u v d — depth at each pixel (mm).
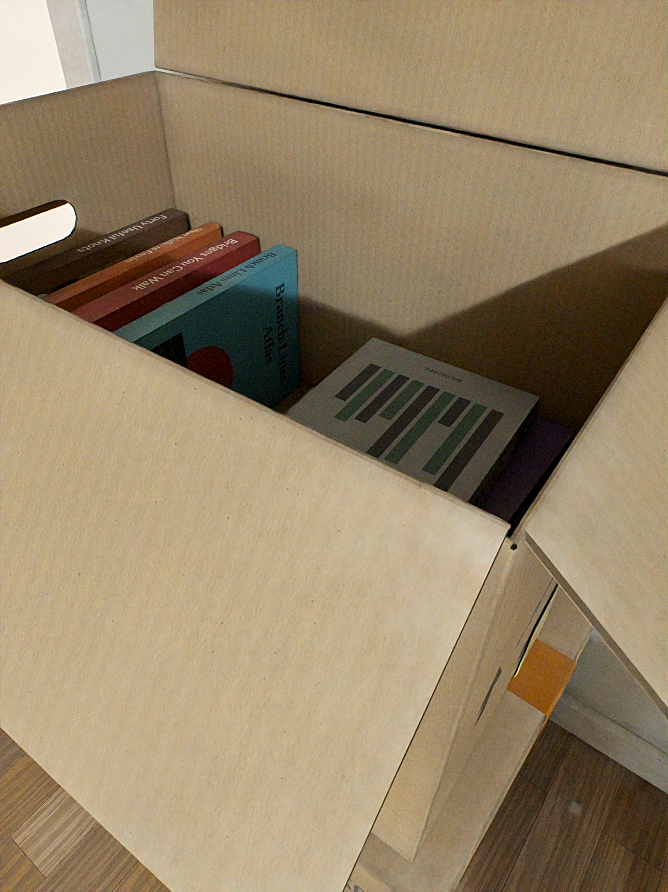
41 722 234
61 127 507
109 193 567
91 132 529
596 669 714
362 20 437
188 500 207
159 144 589
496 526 162
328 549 183
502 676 335
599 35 364
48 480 237
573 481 184
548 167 407
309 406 423
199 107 547
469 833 357
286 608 189
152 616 212
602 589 174
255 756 193
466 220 460
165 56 541
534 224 433
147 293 495
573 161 397
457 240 473
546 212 424
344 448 182
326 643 182
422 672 169
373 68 445
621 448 203
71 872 667
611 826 709
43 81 1507
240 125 532
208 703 201
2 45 1408
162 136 589
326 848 181
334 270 558
